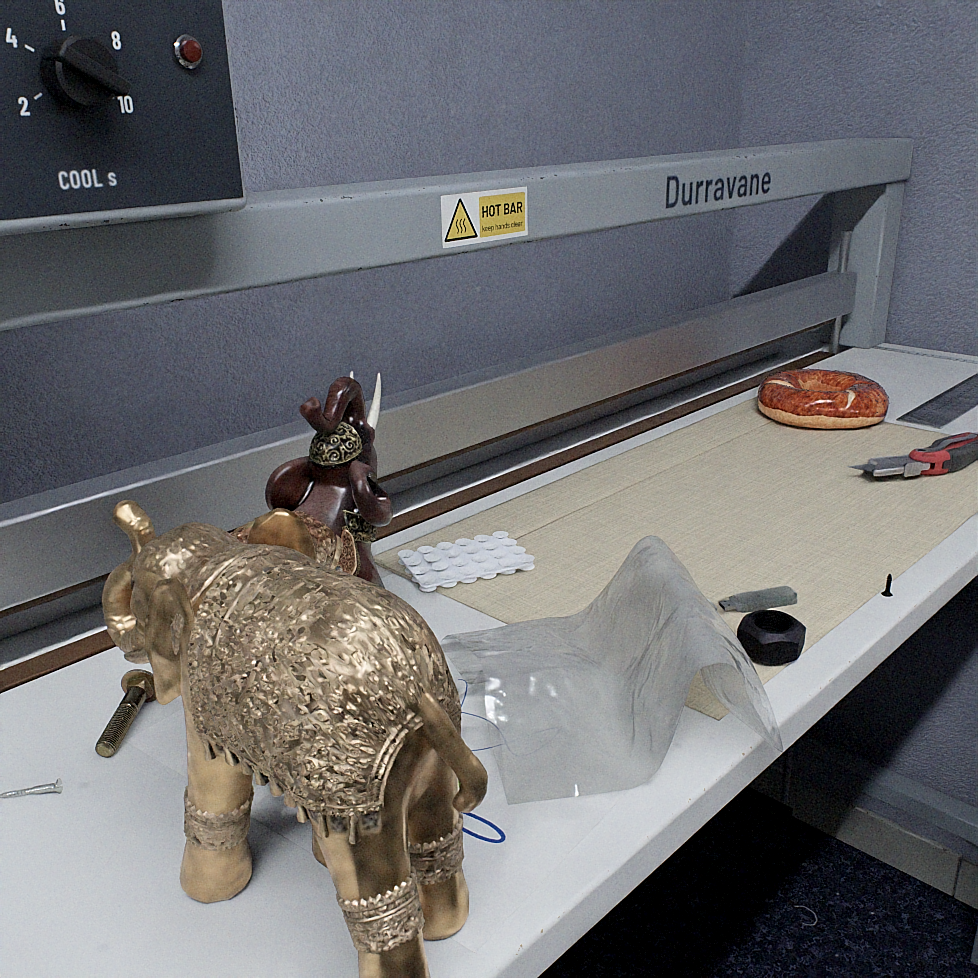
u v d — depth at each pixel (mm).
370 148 968
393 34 955
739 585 669
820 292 1182
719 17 1327
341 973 378
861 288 1262
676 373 999
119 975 380
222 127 515
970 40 1189
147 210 498
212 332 892
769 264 1456
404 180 730
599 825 452
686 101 1320
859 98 1299
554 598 658
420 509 808
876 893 1539
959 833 1367
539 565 706
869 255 1243
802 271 1423
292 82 889
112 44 465
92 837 453
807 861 1607
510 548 712
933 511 776
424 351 1087
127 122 479
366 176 973
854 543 727
